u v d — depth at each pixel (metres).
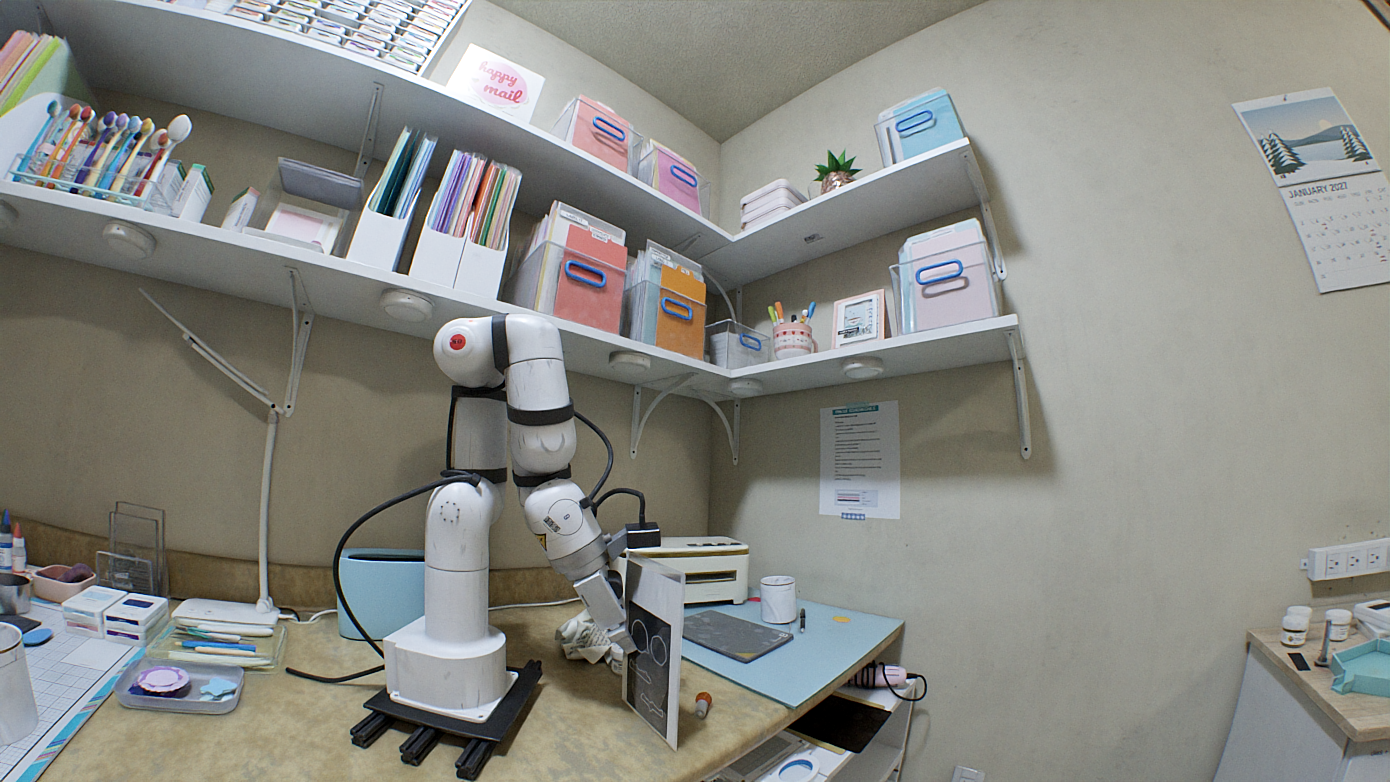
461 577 0.397
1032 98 0.667
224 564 0.413
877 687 0.677
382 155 0.674
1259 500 0.292
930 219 0.872
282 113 0.478
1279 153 0.228
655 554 0.873
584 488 0.990
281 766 0.177
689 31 1.035
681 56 1.136
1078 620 0.509
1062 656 0.510
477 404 0.546
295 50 0.363
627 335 0.890
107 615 0.156
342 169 0.629
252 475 0.491
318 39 0.392
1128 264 0.526
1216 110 0.324
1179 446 0.431
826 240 1.028
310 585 0.523
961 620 0.680
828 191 0.880
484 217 0.635
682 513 1.201
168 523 0.355
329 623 0.493
